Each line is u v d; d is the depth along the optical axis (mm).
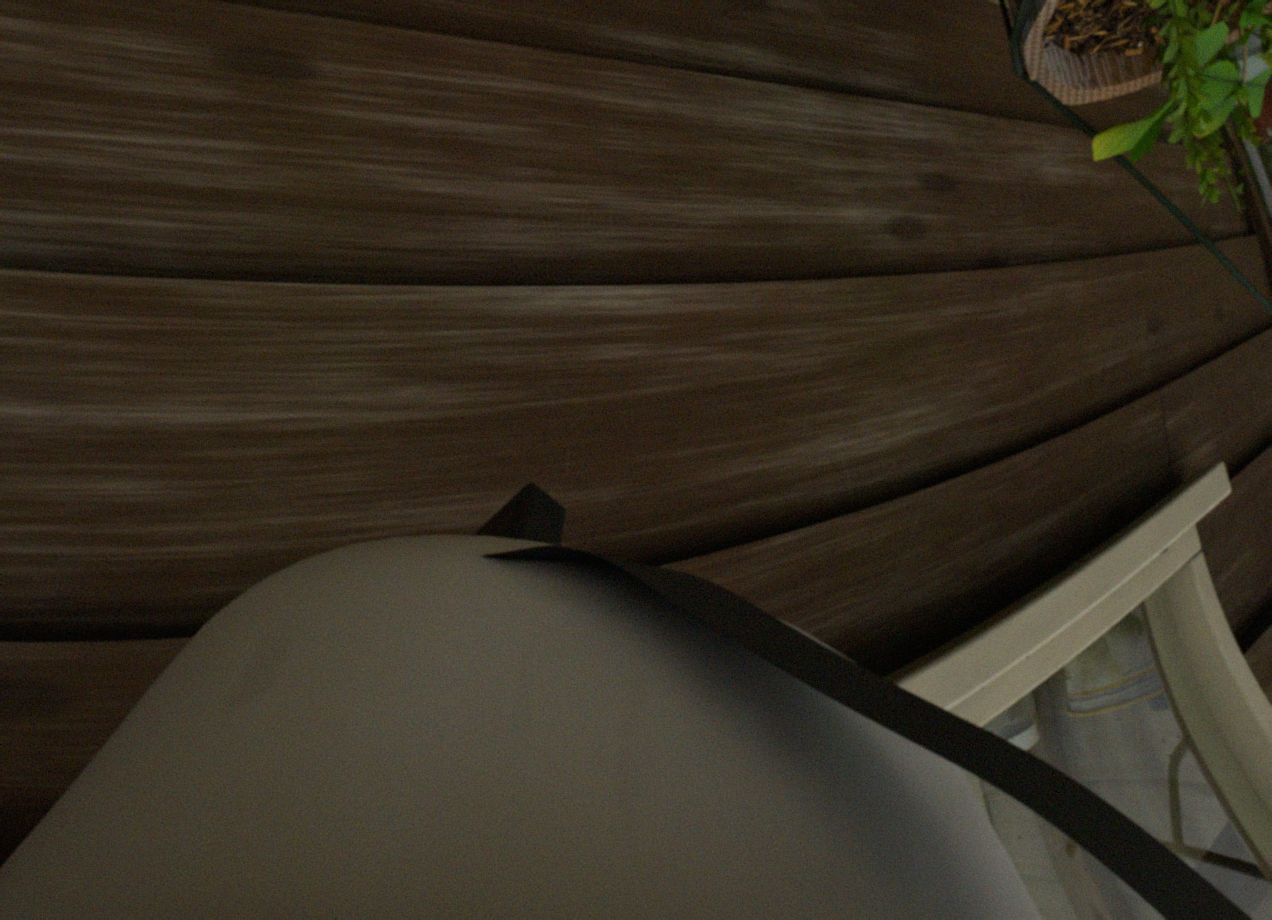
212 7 435
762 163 563
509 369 413
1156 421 651
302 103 436
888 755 50
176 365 349
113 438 327
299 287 385
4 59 379
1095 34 500
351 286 396
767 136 575
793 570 420
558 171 488
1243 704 528
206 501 332
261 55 436
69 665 272
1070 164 767
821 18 676
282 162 420
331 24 461
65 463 315
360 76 457
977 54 775
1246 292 910
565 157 494
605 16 570
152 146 395
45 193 365
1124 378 668
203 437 342
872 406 508
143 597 306
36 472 309
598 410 425
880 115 642
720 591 63
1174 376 723
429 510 370
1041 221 703
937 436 525
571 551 64
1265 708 530
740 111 572
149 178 388
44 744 255
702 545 420
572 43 548
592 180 496
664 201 514
